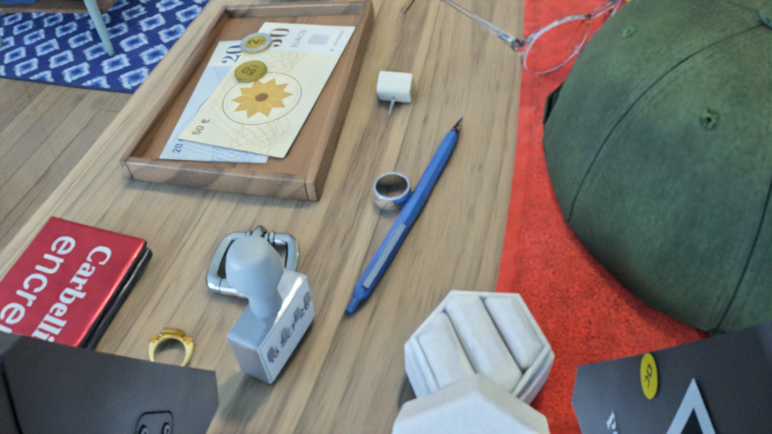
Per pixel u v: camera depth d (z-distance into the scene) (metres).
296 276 0.241
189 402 0.114
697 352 0.052
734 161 0.154
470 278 0.243
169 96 0.428
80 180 0.403
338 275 0.274
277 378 0.236
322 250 0.291
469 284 0.241
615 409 0.076
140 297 0.301
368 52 0.423
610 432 0.076
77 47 2.584
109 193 0.383
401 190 0.306
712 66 0.176
